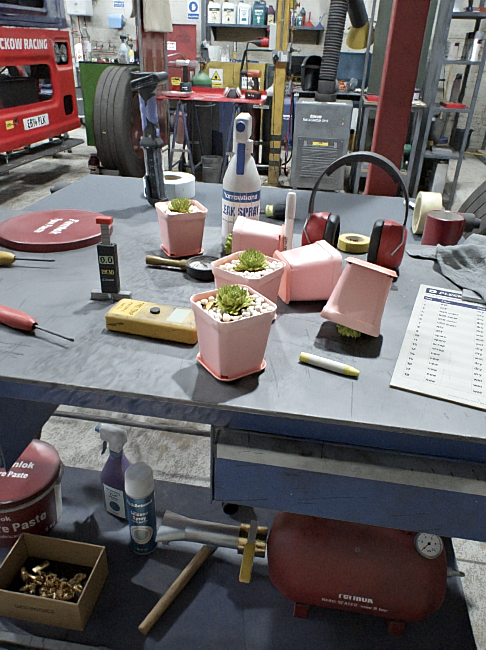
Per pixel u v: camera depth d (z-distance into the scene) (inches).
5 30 154.38
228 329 21.75
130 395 22.72
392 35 60.80
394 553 39.78
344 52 271.37
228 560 48.39
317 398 22.73
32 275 33.25
